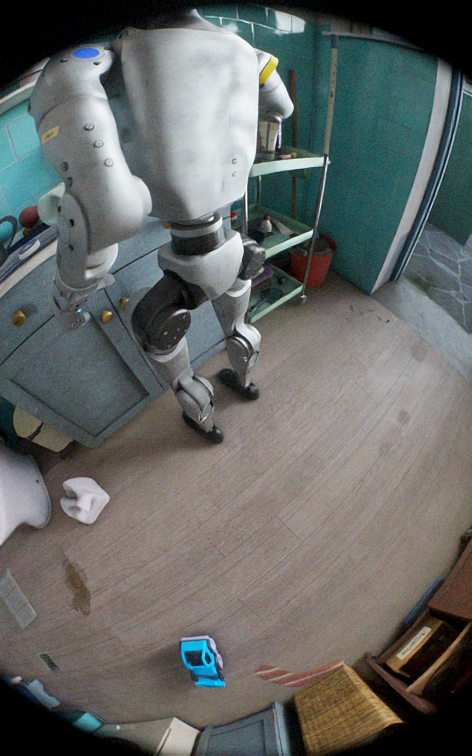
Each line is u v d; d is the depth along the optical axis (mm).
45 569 693
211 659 511
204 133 181
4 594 540
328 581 725
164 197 231
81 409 739
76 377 643
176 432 1021
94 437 873
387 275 1368
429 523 784
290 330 1249
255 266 515
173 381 609
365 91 436
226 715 360
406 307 1343
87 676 400
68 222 132
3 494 531
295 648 582
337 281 1431
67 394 653
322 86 531
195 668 455
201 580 745
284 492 902
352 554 769
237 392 1099
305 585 725
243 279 518
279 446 986
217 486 919
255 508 877
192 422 1002
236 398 1086
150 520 853
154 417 1051
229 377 1093
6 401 795
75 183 114
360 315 1299
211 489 913
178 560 781
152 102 115
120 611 651
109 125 98
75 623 577
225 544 814
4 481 576
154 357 502
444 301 1395
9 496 570
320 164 615
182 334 457
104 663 480
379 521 820
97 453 974
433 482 868
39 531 781
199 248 355
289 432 1012
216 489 913
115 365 735
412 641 417
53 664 380
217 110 162
